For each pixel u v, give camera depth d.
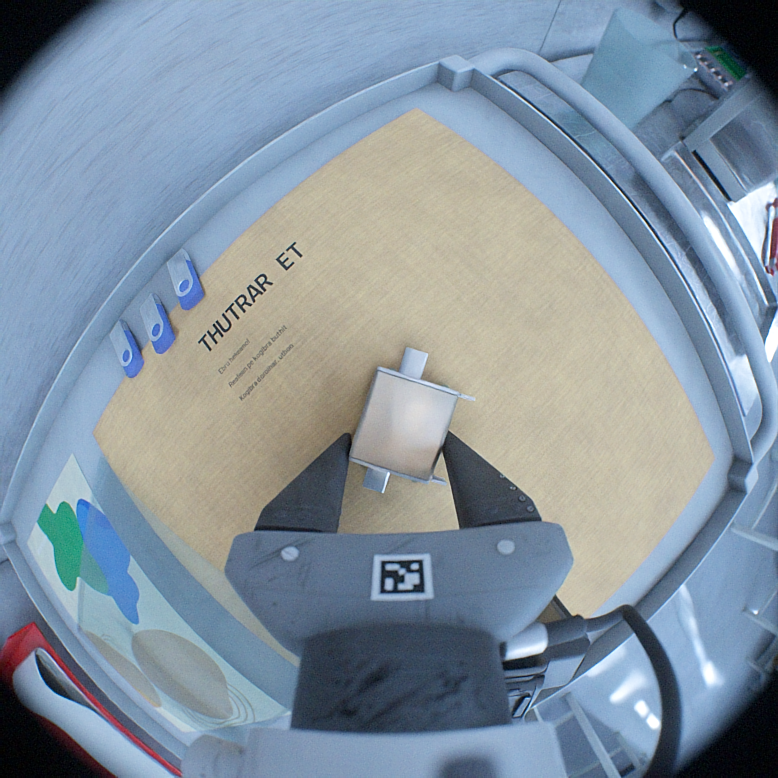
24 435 0.232
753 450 0.175
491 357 0.195
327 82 0.201
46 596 0.209
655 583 0.192
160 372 0.201
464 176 0.197
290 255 0.200
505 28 0.204
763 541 0.744
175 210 0.225
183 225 0.191
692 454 0.189
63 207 0.127
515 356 0.195
